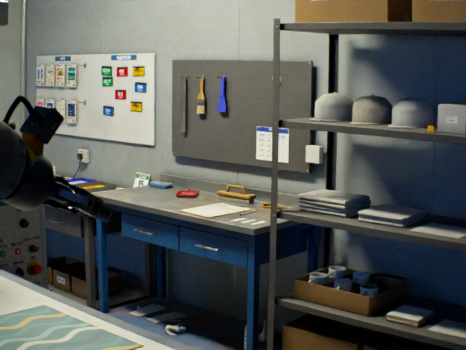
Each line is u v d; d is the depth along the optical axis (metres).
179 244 3.645
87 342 1.696
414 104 2.940
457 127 2.710
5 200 0.871
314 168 3.716
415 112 2.927
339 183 3.620
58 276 4.600
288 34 3.750
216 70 4.064
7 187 0.834
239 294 4.143
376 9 2.863
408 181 3.353
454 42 3.123
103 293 4.124
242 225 3.331
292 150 3.757
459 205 3.180
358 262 3.580
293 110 3.730
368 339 3.130
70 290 4.537
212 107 4.109
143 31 4.498
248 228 3.285
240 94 3.961
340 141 3.595
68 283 4.530
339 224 3.027
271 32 3.823
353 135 3.540
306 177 3.755
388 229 2.895
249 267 3.341
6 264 2.540
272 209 3.247
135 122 4.593
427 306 3.141
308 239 3.674
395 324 2.925
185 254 4.414
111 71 4.708
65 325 1.804
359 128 2.921
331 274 3.395
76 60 4.967
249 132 3.942
